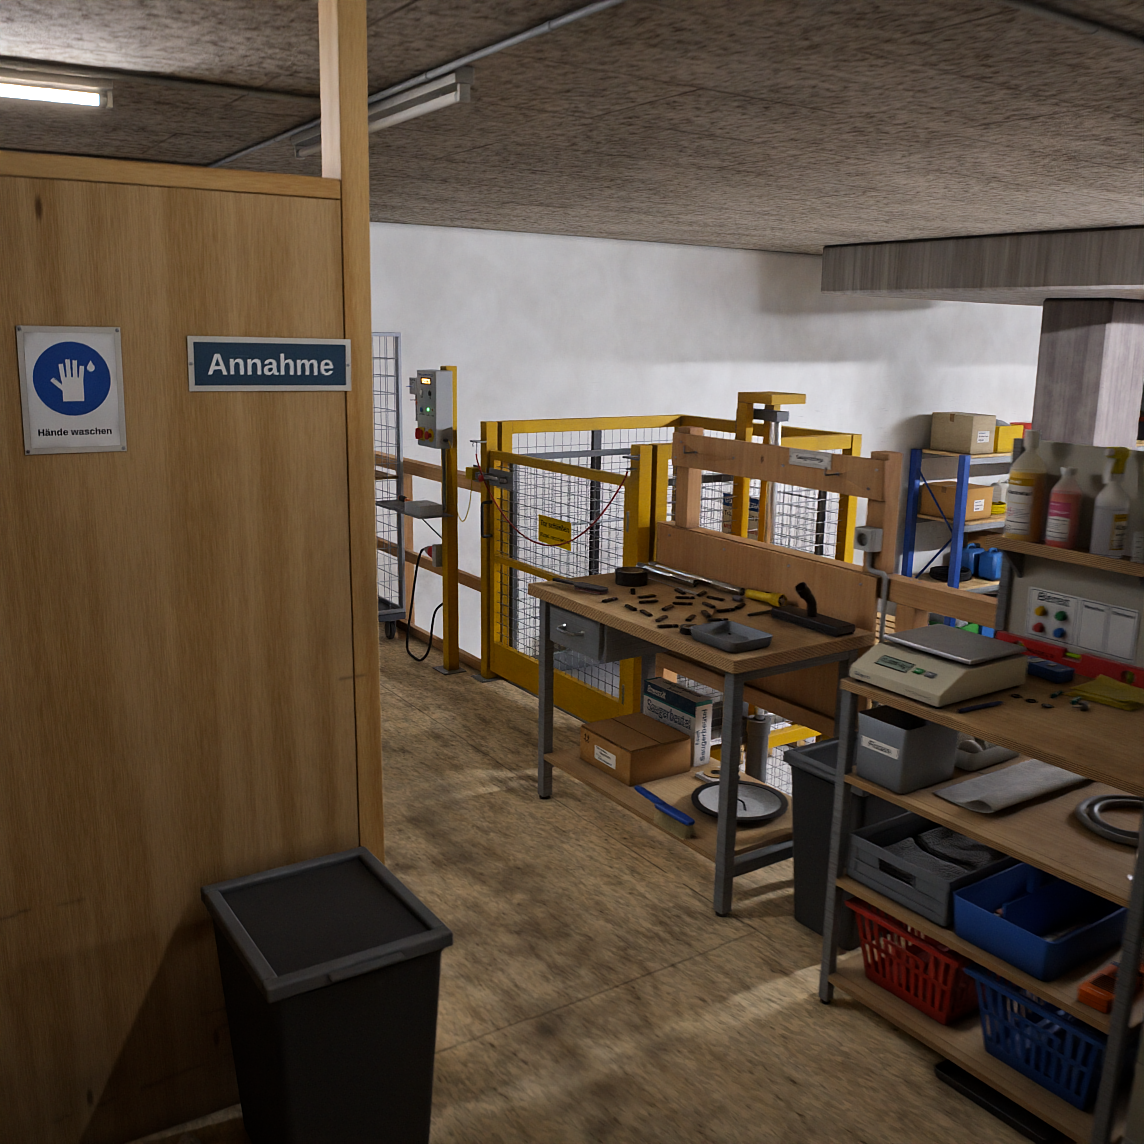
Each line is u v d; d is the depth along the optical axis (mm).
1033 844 2272
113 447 1974
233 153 4208
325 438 2197
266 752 2255
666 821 3356
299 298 2113
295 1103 1960
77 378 1917
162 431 2018
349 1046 1996
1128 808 2452
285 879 2257
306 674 2272
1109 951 2370
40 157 1819
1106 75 2702
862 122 3409
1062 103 3043
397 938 2046
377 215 6473
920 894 2500
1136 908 2032
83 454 1949
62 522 1951
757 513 5226
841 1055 2576
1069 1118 2233
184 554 2085
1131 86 2808
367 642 2337
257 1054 2058
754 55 2620
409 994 2044
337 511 2242
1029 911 2372
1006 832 2327
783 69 2752
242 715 2211
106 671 2044
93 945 2128
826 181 4732
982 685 2455
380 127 3199
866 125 3456
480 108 3312
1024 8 2110
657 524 4193
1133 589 2582
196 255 1991
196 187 1968
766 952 3012
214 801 2212
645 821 3821
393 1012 2033
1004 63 2623
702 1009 2751
